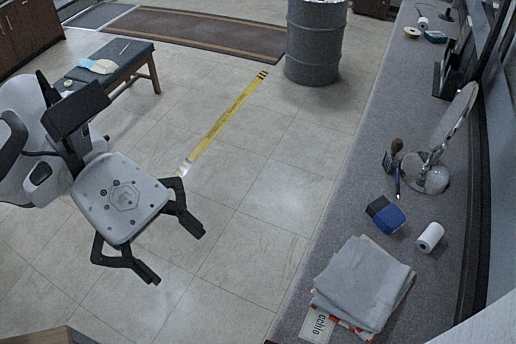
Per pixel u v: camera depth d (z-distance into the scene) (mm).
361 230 631
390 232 611
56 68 3025
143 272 381
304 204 1880
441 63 1024
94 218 370
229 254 1680
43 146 377
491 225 593
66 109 290
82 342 508
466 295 501
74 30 3647
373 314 502
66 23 3834
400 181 710
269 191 1946
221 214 1845
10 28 2746
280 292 1539
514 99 743
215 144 2212
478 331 296
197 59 2962
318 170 2046
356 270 562
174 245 1716
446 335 374
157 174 2046
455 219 637
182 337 1393
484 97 886
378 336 492
